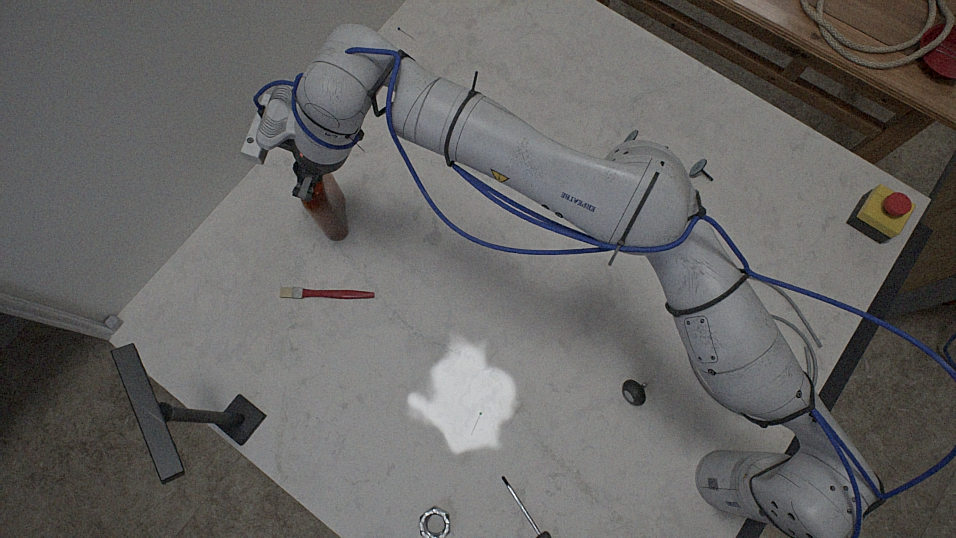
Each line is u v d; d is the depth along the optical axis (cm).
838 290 105.1
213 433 169.3
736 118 114.4
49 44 66.6
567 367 101.8
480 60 118.3
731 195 110.1
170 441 70.0
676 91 116.1
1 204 73.3
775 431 98.7
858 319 103.6
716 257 61.0
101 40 71.5
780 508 68.2
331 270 106.7
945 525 161.4
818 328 103.3
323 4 101.5
